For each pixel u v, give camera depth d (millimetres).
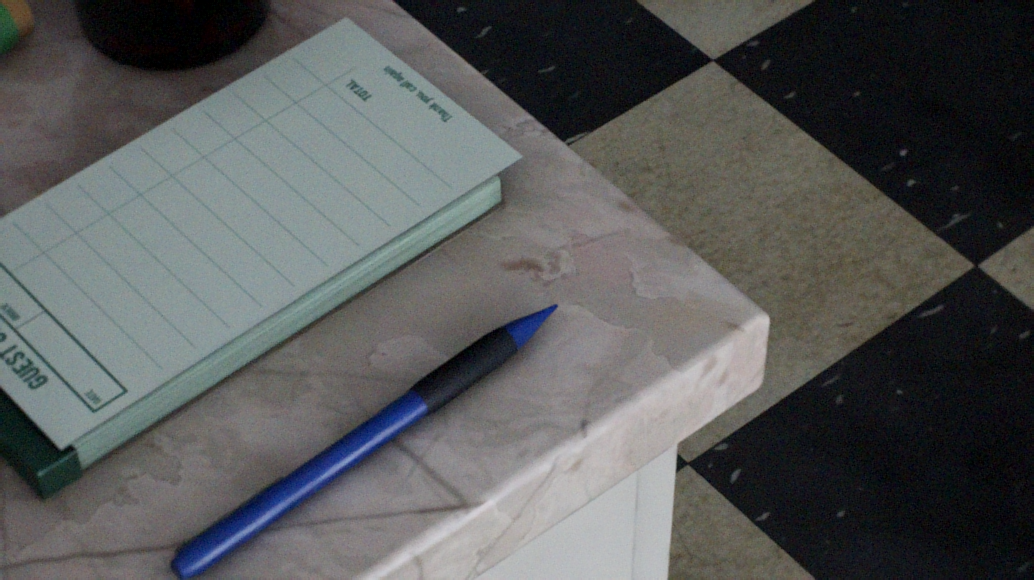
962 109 2058
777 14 2138
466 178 750
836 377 1864
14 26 802
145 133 786
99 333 710
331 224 738
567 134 2040
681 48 2109
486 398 712
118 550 676
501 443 701
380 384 716
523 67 2094
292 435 703
